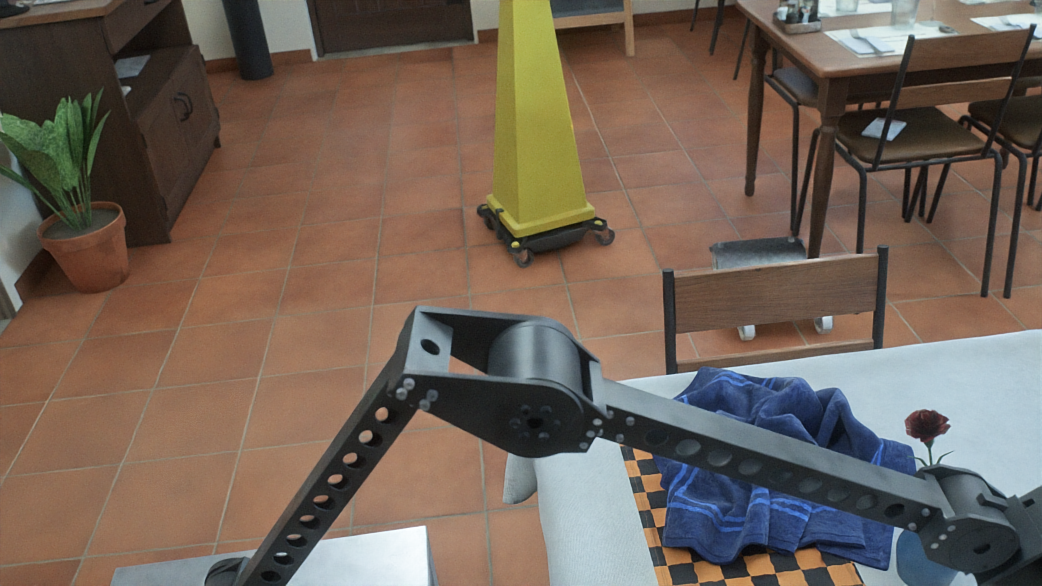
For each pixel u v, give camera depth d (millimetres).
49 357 2798
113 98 3081
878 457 1067
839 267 1339
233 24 4930
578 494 1090
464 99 4532
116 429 2459
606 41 5198
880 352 1272
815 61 2408
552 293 2885
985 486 714
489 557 1970
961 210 3142
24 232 3176
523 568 1936
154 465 2318
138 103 3295
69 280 3227
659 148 3809
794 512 1012
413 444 2312
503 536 2019
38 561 2055
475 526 2052
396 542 1047
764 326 2635
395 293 2963
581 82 4613
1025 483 1047
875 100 2907
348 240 3314
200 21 5139
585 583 971
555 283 2936
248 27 4942
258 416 2461
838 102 2457
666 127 4004
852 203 3250
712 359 1383
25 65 2986
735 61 4716
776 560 983
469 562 1962
